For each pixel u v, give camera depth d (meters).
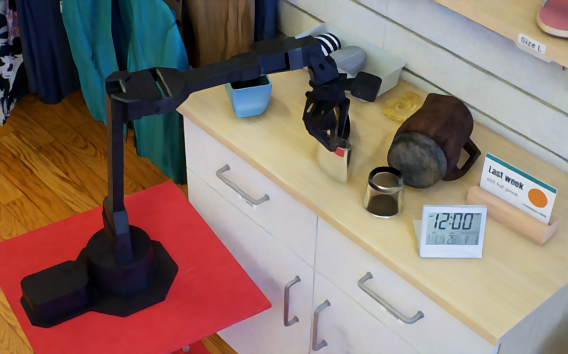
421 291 1.601
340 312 1.865
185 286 1.798
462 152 1.870
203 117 1.947
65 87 2.755
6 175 2.993
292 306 2.009
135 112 1.528
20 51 2.730
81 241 1.889
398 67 1.999
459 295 1.568
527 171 1.827
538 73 1.780
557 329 1.726
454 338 1.607
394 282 1.673
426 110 1.769
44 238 1.894
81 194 2.928
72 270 1.751
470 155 1.850
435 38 1.951
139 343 1.687
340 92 1.675
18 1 2.487
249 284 1.805
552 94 1.776
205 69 1.598
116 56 2.320
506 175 1.675
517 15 1.455
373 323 1.787
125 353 1.668
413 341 1.708
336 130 1.701
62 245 1.879
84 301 1.741
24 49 2.590
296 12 2.277
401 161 1.742
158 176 3.002
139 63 2.251
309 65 1.636
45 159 3.060
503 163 1.667
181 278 1.814
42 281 1.728
